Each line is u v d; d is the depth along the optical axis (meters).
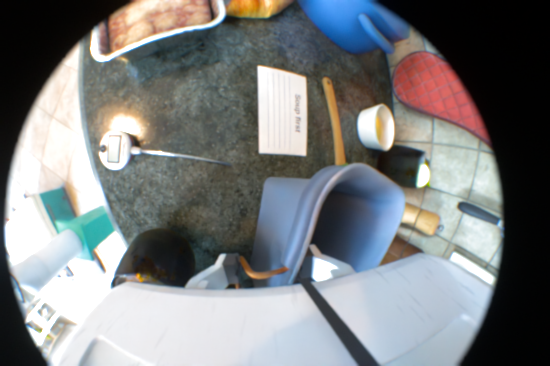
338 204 0.161
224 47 0.099
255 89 0.135
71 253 0.201
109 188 0.130
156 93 0.106
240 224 0.208
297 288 0.050
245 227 0.212
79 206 0.696
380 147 0.175
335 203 0.165
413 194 0.217
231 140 0.157
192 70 0.105
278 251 0.124
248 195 0.193
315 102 0.158
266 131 0.161
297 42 0.109
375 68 0.140
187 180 0.162
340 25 0.072
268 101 0.144
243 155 0.169
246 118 0.150
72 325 1.055
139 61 0.077
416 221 0.176
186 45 0.085
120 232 0.158
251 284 0.269
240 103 0.140
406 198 0.238
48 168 0.436
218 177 0.172
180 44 0.078
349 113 0.176
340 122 0.180
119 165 0.115
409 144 0.190
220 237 0.208
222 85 0.124
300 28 0.096
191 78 0.110
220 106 0.136
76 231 0.228
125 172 0.132
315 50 0.118
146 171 0.141
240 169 0.176
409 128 0.174
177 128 0.133
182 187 0.164
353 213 0.140
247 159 0.173
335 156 0.198
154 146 0.133
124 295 0.051
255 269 0.202
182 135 0.138
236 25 0.084
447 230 0.141
